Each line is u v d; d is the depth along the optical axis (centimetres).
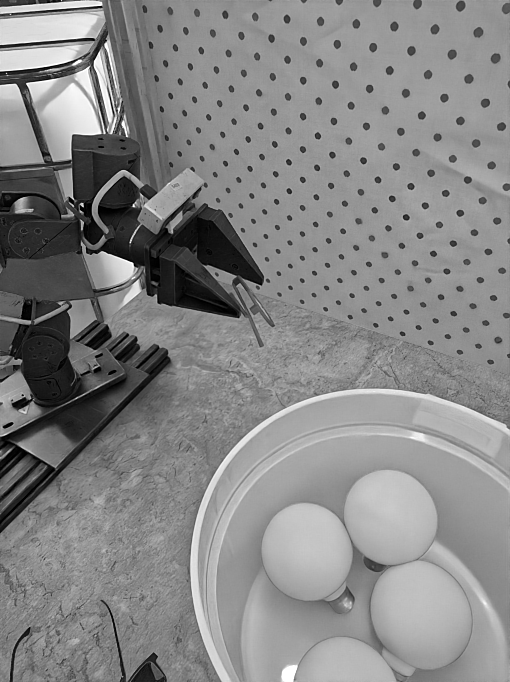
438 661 46.9
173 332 91.6
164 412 78.3
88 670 53.5
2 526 65.0
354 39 62.6
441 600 47.5
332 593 52.0
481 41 56.1
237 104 76.4
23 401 75.1
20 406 74.9
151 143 85.1
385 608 48.9
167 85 80.8
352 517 52.6
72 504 67.7
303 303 93.8
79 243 59.8
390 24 59.7
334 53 64.8
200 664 53.4
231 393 80.4
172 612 57.2
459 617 47.3
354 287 85.5
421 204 70.8
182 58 76.6
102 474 70.9
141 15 75.2
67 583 60.2
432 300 79.1
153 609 57.6
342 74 65.9
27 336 65.5
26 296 164.2
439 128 63.7
